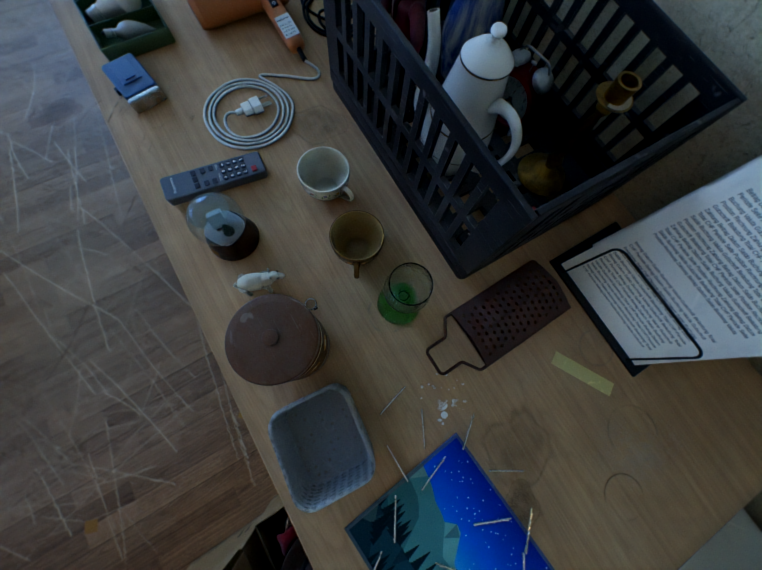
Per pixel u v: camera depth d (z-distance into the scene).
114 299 1.205
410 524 0.437
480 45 0.369
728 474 0.492
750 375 0.536
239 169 0.535
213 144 0.566
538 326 0.519
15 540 0.997
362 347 0.497
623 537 0.458
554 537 0.451
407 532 0.434
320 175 0.555
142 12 0.599
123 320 1.188
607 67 0.479
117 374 1.140
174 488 1.066
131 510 1.041
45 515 1.020
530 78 0.508
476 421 0.482
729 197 0.332
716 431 0.508
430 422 0.477
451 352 0.506
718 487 0.486
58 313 1.176
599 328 0.530
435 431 0.474
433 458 0.460
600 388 0.510
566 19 0.497
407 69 0.371
